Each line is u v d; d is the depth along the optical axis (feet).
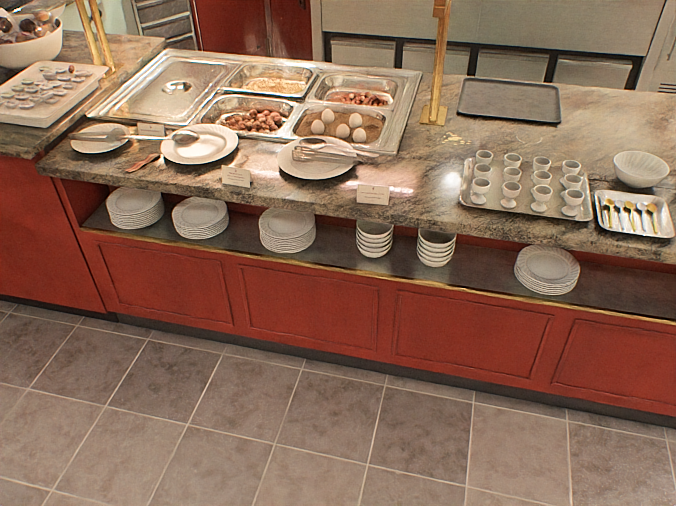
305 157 5.981
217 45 12.881
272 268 6.388
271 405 7.023
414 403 7.015
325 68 7.616
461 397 7.070
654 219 5.106
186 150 6.119
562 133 6.322
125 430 6.793
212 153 6.066
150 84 7.315
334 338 6.926
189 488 6.250
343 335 6.848
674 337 5.616
